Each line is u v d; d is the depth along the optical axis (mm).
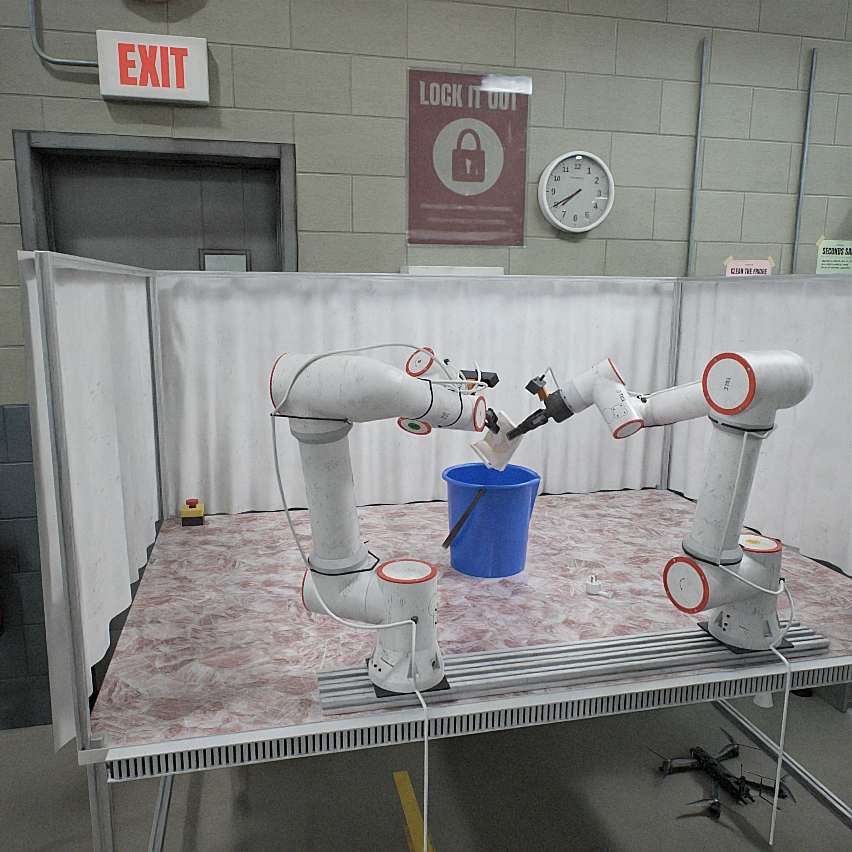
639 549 2217
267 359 2477
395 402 1231
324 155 2595
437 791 2389
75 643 1204
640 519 2508
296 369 1254
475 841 2174
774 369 1328
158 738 1269
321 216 2631
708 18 2825
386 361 2582
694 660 1508
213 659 1540
